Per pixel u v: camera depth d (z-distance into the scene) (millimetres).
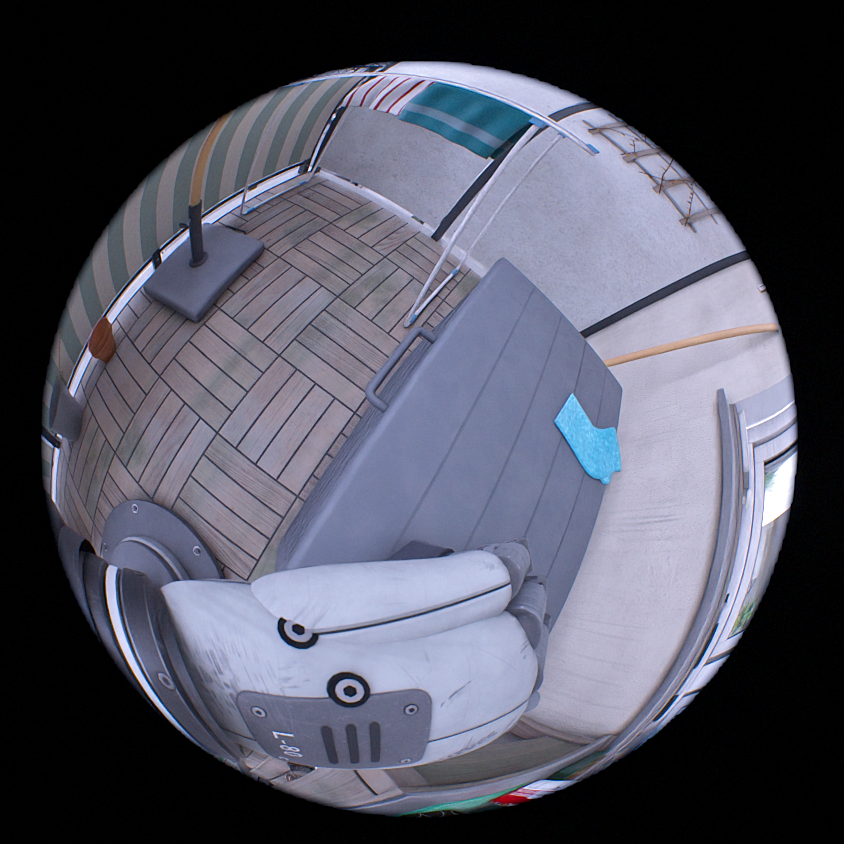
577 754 125
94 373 515
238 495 744
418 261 1159
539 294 581
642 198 510
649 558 465
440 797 61
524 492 454
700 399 520
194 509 677
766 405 263
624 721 188
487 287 513
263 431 807
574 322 1225
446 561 71
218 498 717
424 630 57
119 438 577
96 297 328
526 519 447
